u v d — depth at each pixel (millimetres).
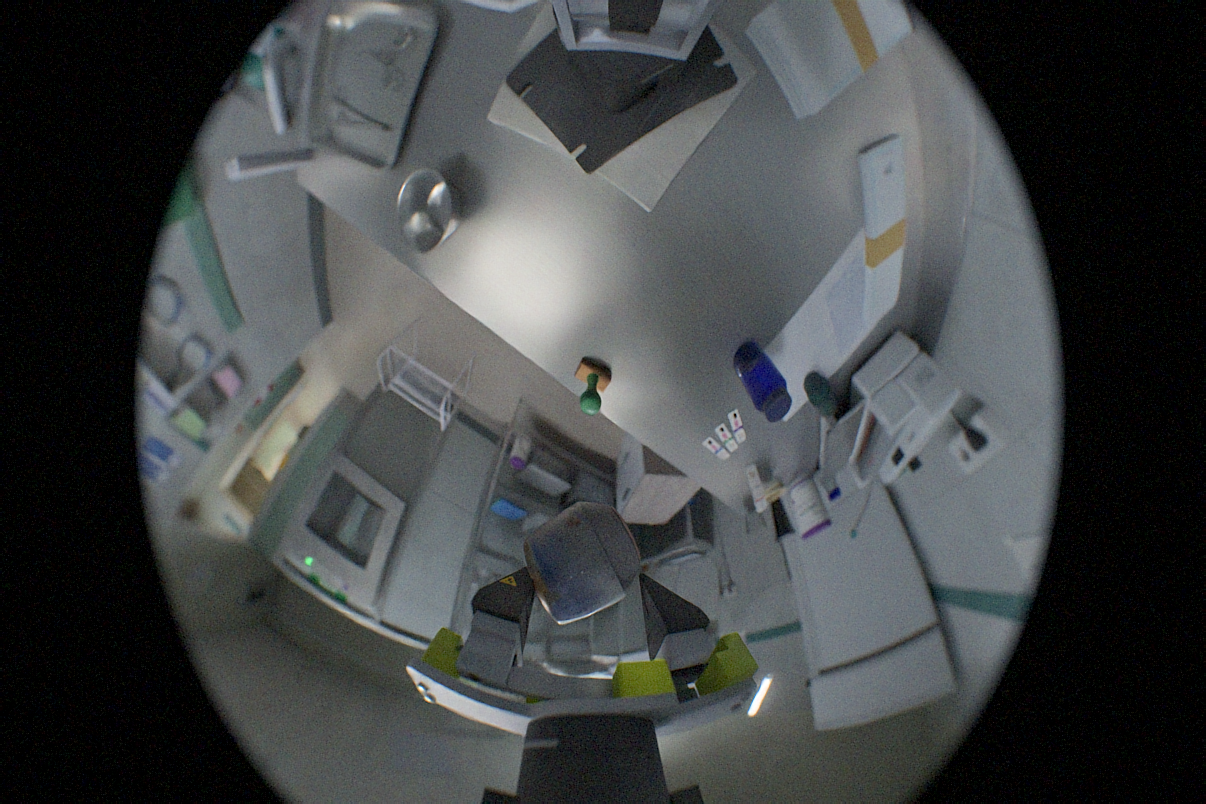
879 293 130
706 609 1283
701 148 120
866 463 260
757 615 941
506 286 226
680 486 1195
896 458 178
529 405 1594
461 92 74
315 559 300
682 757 509
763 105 70
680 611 86
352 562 455
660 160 128
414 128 82
